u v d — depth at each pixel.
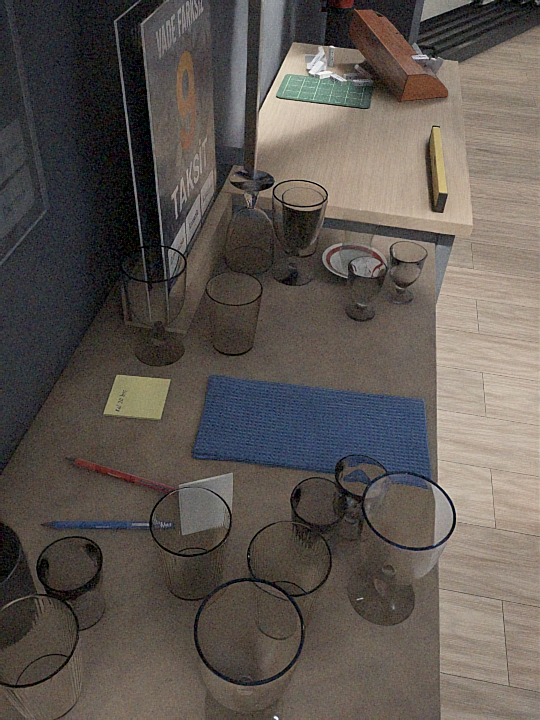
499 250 2.935
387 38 2.222
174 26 0.845
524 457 2.062
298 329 1.039
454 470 2.010
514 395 2.263
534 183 3.427
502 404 2.228
